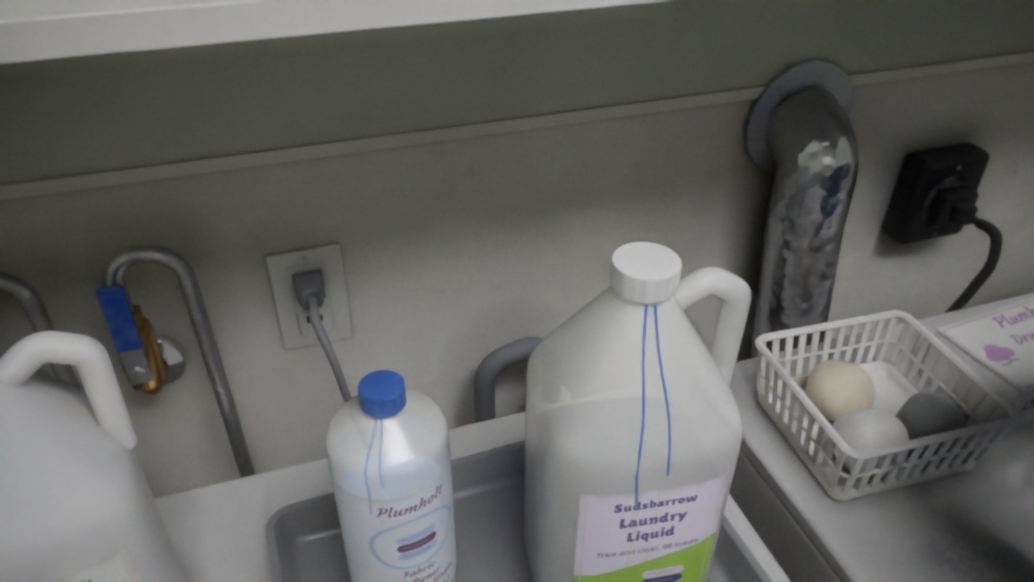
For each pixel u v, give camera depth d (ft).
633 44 2.455
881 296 3.550
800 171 2.671
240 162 2.247
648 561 1.866
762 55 2.631
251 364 2.657
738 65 2.623
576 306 2.986
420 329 2.806
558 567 1.897
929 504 2.412
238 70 2.119
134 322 2.164
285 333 2.617
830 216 2.726
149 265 2.343
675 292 1.639
